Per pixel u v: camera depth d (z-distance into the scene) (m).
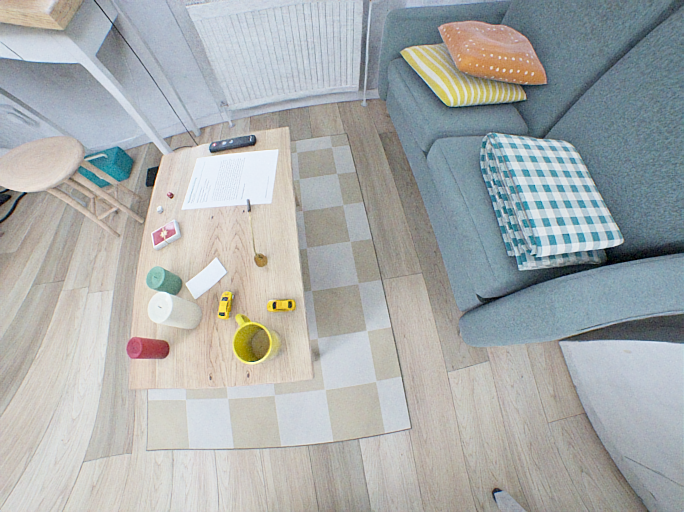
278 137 0.769
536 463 0.725
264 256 0.594
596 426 0.749
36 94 1.053
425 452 0.766
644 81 0.510
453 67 0.733
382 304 0.973
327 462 0.765
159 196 0.702
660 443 0.602
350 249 1.064
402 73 0.910
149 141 1.403
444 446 0.770
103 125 1.225
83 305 0.998
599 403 0.711
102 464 0.755
